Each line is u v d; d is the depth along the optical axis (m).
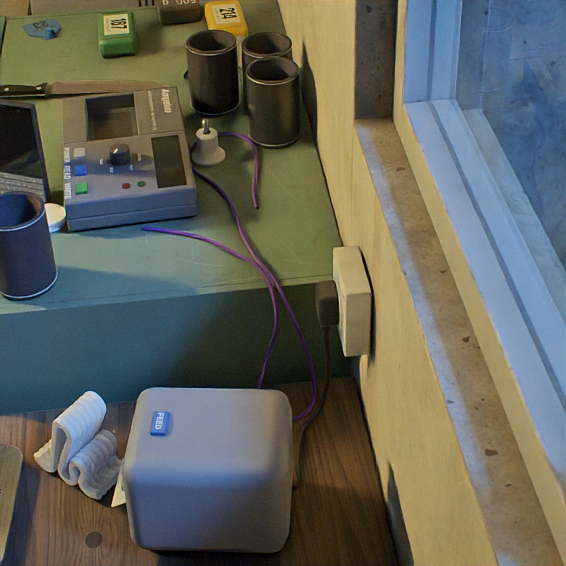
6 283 1.286
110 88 1.692
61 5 1.992
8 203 1.299
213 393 1.156
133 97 1.597
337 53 1.288
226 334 1.343
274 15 1.891
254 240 1.383
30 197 1.293
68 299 1.300
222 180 1.492
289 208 1.437
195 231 1.402
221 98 1.607
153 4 2.012
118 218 1.399
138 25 1.873
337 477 1.237
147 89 1.598
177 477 1.078
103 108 1.599
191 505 1.094
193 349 1.350
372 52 1.174
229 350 1.358
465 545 0.843
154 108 1.555
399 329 1.042
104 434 1.233
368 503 1.207
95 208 1.385
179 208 1.407
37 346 1.316
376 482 1.230
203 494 1.084
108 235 1.399
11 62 1.777
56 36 1.843
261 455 1.086
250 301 1.319
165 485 1.081
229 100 1.616
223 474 1.075
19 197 1.298
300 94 1.673
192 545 1.129
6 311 1.286
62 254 1.370
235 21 1.798
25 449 1.282
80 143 1.485
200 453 1.090
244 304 1.320
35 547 1.171
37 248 1.271
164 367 1.360
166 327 1.325
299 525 1.186
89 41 1.830
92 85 1.698
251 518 1.100
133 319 1.311
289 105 1.519
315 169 1.508
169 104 1.562
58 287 1.319
